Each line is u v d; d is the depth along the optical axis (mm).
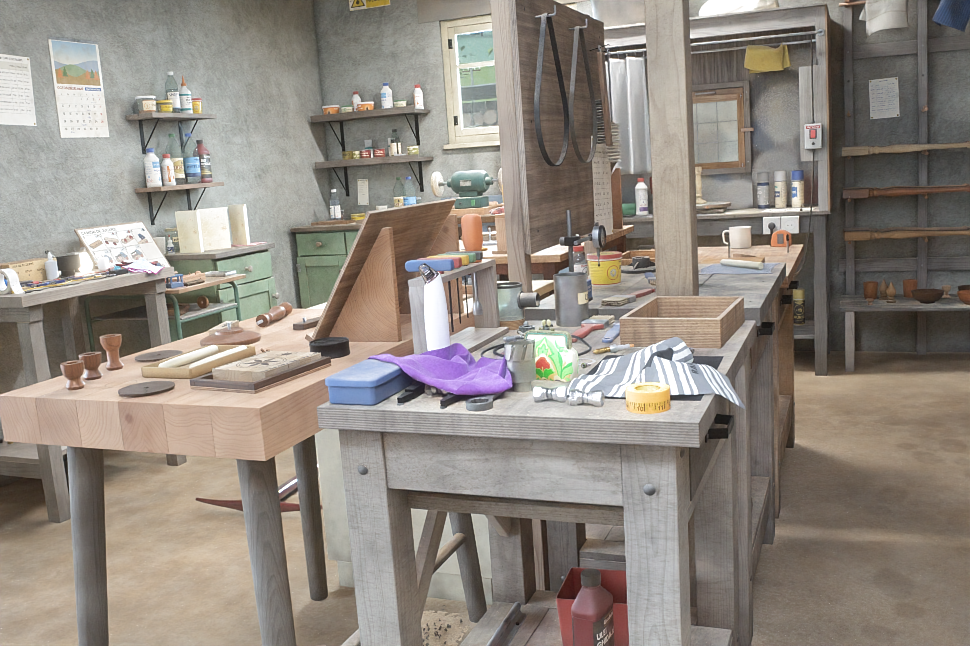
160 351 2015
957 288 4957
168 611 2627
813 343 5297
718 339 1675
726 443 1868
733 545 1904
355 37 6024
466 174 5386
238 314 4404
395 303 1945
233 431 1512
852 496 3113
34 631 2551
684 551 1365
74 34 4216
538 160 2235
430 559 1699
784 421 3279
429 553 1695
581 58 2582
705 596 1945
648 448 1313
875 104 4943
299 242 5815
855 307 4705
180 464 4000
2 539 3259
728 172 5090
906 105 4887
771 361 2713
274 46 5687
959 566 2547
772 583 2541
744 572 2173
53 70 4102
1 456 3462
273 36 5676
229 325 2087
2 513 3530
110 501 3591
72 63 4204
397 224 2038
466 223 1891
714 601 1940
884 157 4976
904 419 3908
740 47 4771
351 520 1530
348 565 2697
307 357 1723
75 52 4220
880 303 4767
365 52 6017
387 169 6113
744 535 2156
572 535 2324
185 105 4761
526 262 2243
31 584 2864
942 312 5008
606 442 1292
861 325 5180
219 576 2842
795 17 4449
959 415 3903
